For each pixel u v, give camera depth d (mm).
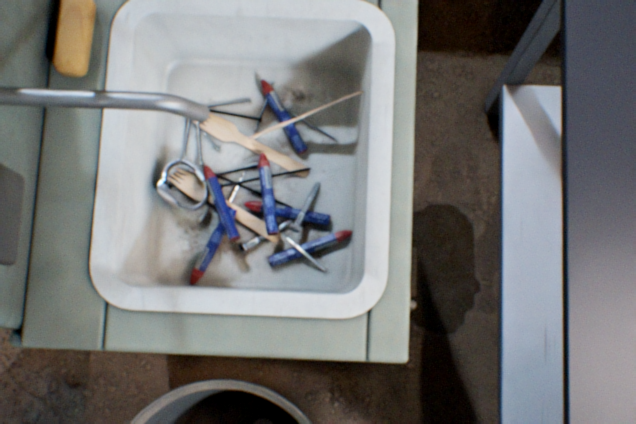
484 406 1792
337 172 1075
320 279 1052
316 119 1087
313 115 1088
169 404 1394
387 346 922
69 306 929
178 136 1083
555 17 1345
